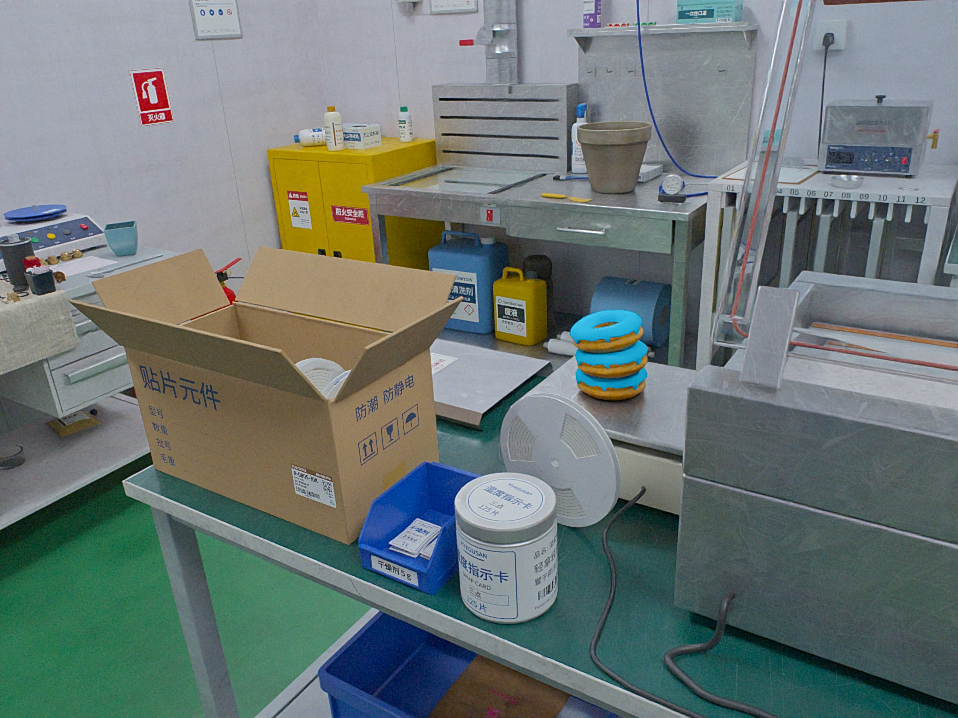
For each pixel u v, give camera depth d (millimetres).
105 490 2543
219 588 2065
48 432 2549
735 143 2731
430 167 3265
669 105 2805
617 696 752
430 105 3372
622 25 2711
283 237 3494
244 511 1058
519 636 819
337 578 936
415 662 1534
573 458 943
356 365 855
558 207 2530
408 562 884
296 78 3479
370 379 936
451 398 1274
